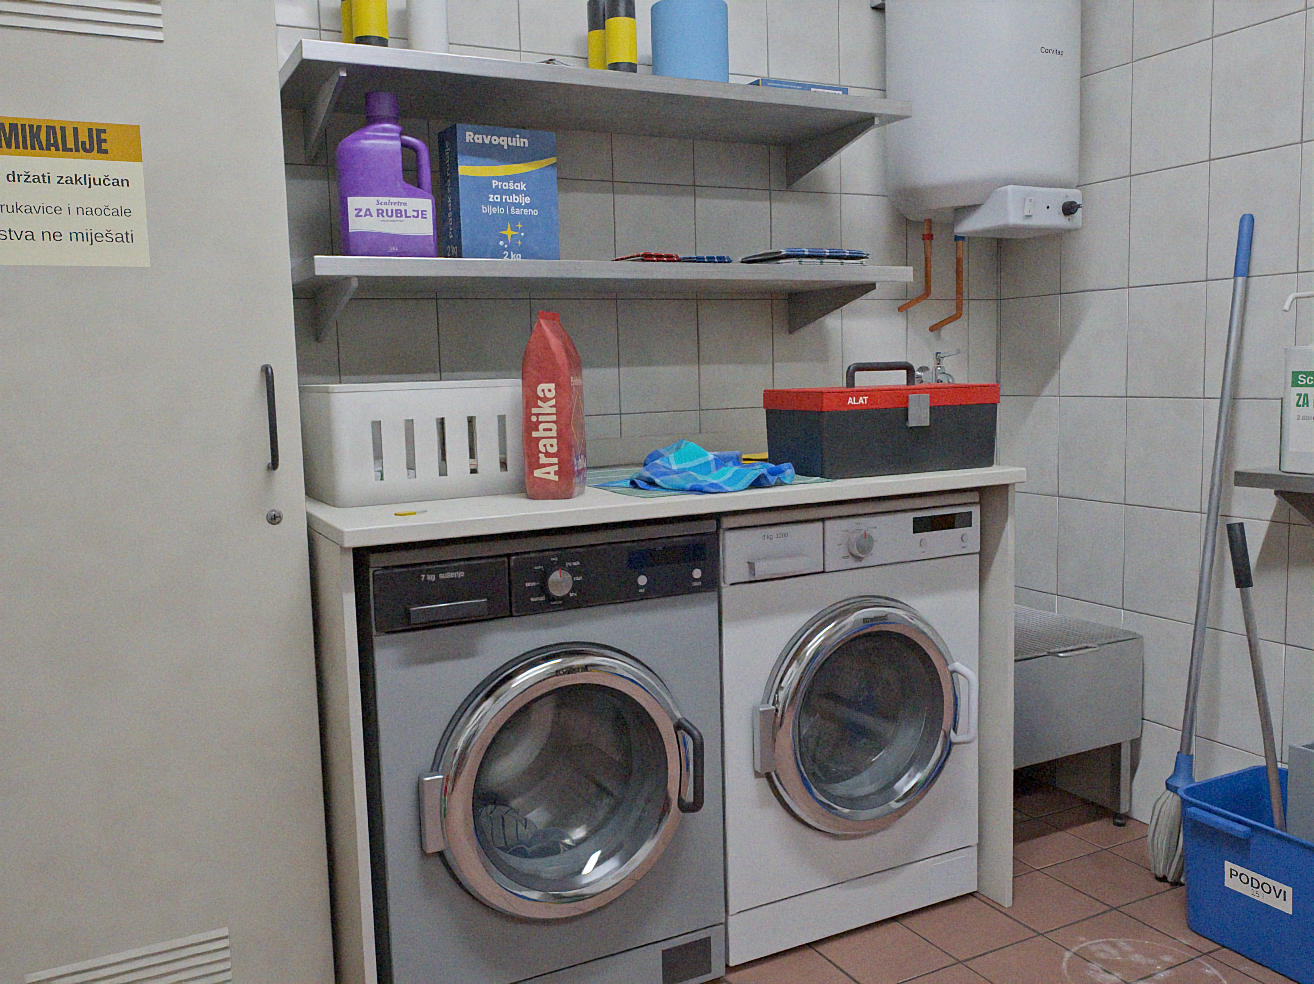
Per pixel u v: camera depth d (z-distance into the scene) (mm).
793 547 2044
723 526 1976
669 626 1921
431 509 1785
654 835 1891
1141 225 2565
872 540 2100
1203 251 2431
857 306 2774
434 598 1723
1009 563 2215
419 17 2095
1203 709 2515
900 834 2224
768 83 2390
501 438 2292
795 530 2043
